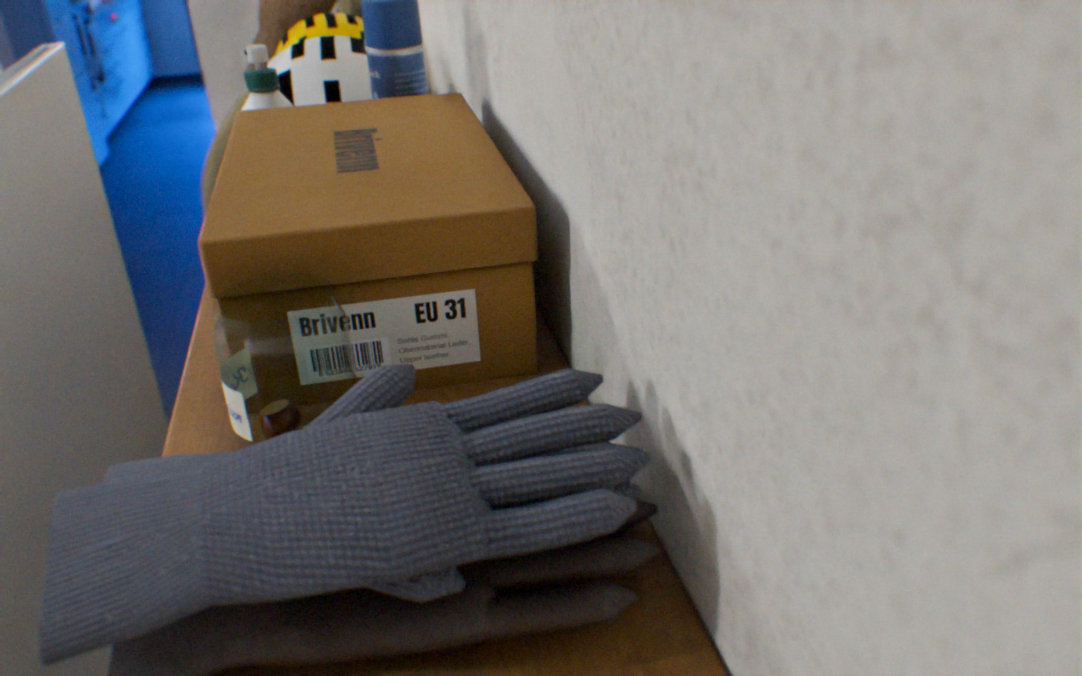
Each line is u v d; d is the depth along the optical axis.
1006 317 0.184
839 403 0.256
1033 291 0.175
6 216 1.140
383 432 0.388
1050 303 0.171
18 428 1.073
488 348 0.585
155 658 0.364
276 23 2.055
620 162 0.434
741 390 0.326
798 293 0.272
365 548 0.340
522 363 0.596
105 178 6.553
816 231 0.256
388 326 0.562
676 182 0.362
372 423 0.395
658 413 0.430
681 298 0.375
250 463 0.374
